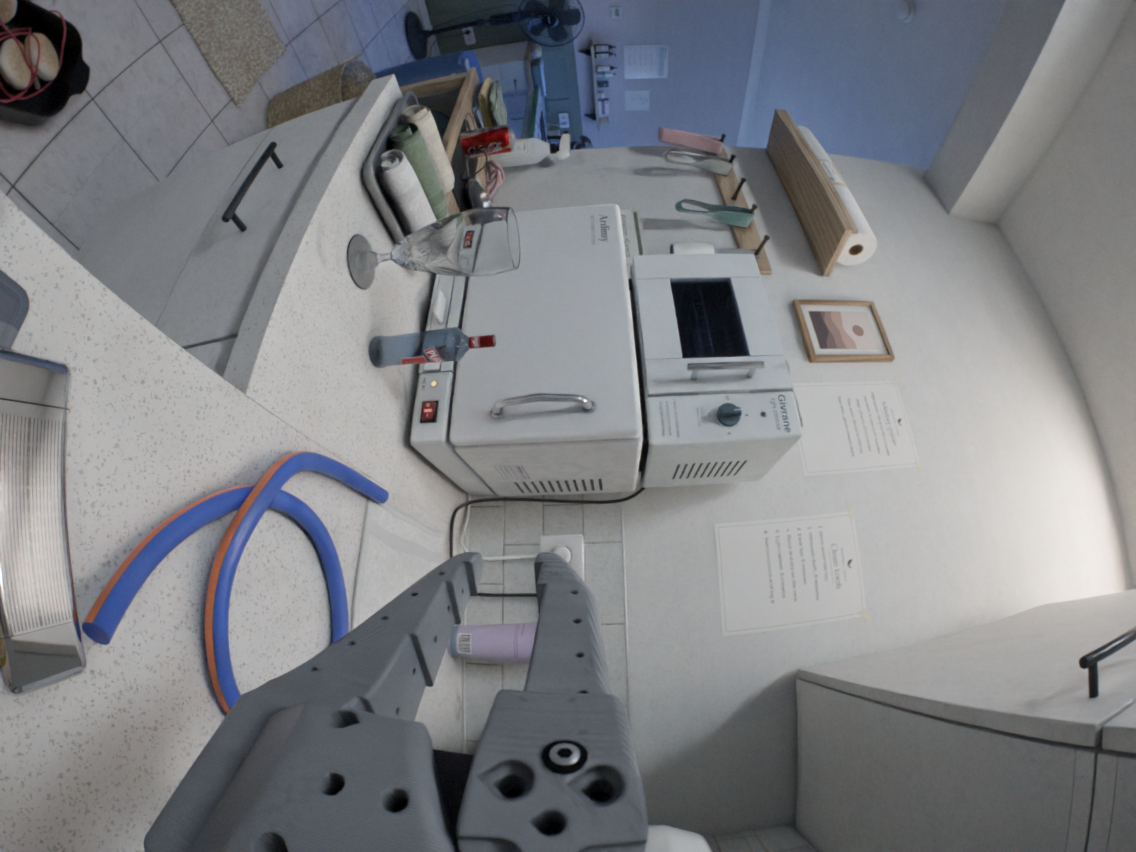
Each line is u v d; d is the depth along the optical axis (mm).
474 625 710
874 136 1675
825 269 991
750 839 544
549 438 572
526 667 737
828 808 463
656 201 1162
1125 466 648
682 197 1162
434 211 621
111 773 124
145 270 444
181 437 234
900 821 300
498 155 1193
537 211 733
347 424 456
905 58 1243
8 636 84
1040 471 750
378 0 1791
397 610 89
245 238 419
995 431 807
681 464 686
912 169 1187
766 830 565
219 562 237
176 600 212
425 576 102
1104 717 127
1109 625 286
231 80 968
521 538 831
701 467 703
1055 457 755
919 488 787
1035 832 136
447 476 722
